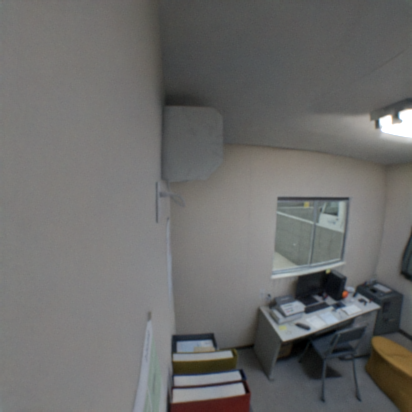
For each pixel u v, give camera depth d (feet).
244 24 1.236
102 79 0.425
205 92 2.752
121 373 0.454
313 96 2.505
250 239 6.949
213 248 6.800
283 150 6.883
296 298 7.448
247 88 2.558
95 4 0.312
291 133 4.837
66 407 0.236
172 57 1.794
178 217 6.575
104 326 0.423
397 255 7.064
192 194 6.581
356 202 7.545
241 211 6.833
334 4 0.994
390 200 7.610
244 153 6.706
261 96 2.793
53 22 0.213
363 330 4.504
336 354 4.724
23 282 0.177
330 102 2.575
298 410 4.392
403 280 6.741
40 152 0.223
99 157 0.487
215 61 1.896
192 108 2.554
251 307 7.183
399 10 1.056
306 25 1.151
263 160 6.809
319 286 7.036
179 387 1.506
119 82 0.577
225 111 3.569
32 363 0.183
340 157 7.259
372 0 0.990
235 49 1.639
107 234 0.554
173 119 2.534
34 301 0.190
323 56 1.489
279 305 6.477
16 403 0.172
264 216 6.956
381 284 7.564
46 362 0.200
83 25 0.277
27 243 0.192
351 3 0.993
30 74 0.182
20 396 0.175
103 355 0.366
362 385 4.999
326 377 5.199
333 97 2.374
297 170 7.008
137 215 1.037
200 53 1.736
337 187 7.321
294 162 6.971
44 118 0.220
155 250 1.863
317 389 4.867
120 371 0.449
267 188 6.898
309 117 3.463
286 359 6.258
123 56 0.556
